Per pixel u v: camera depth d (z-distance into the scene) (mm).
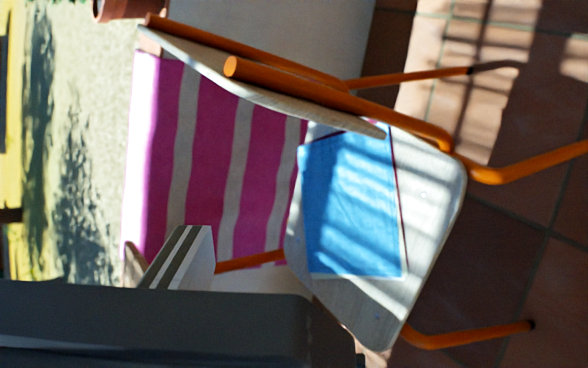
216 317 116
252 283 1477
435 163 658
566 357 930
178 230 183
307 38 1275
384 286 746
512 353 1038
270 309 118
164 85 1091
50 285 126
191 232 181
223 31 1134
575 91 903
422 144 675
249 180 1326
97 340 108
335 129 831
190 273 159
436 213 659
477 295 1116
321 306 1620
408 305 706
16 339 108
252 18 1164
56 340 107
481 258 1106
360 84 933
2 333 109
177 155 1179
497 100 1056
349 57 1378
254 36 1186
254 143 1288
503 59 1036
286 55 1258
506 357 1051
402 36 1281
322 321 122
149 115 1107
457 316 1165
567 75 915
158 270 154
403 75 991
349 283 814
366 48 1398
